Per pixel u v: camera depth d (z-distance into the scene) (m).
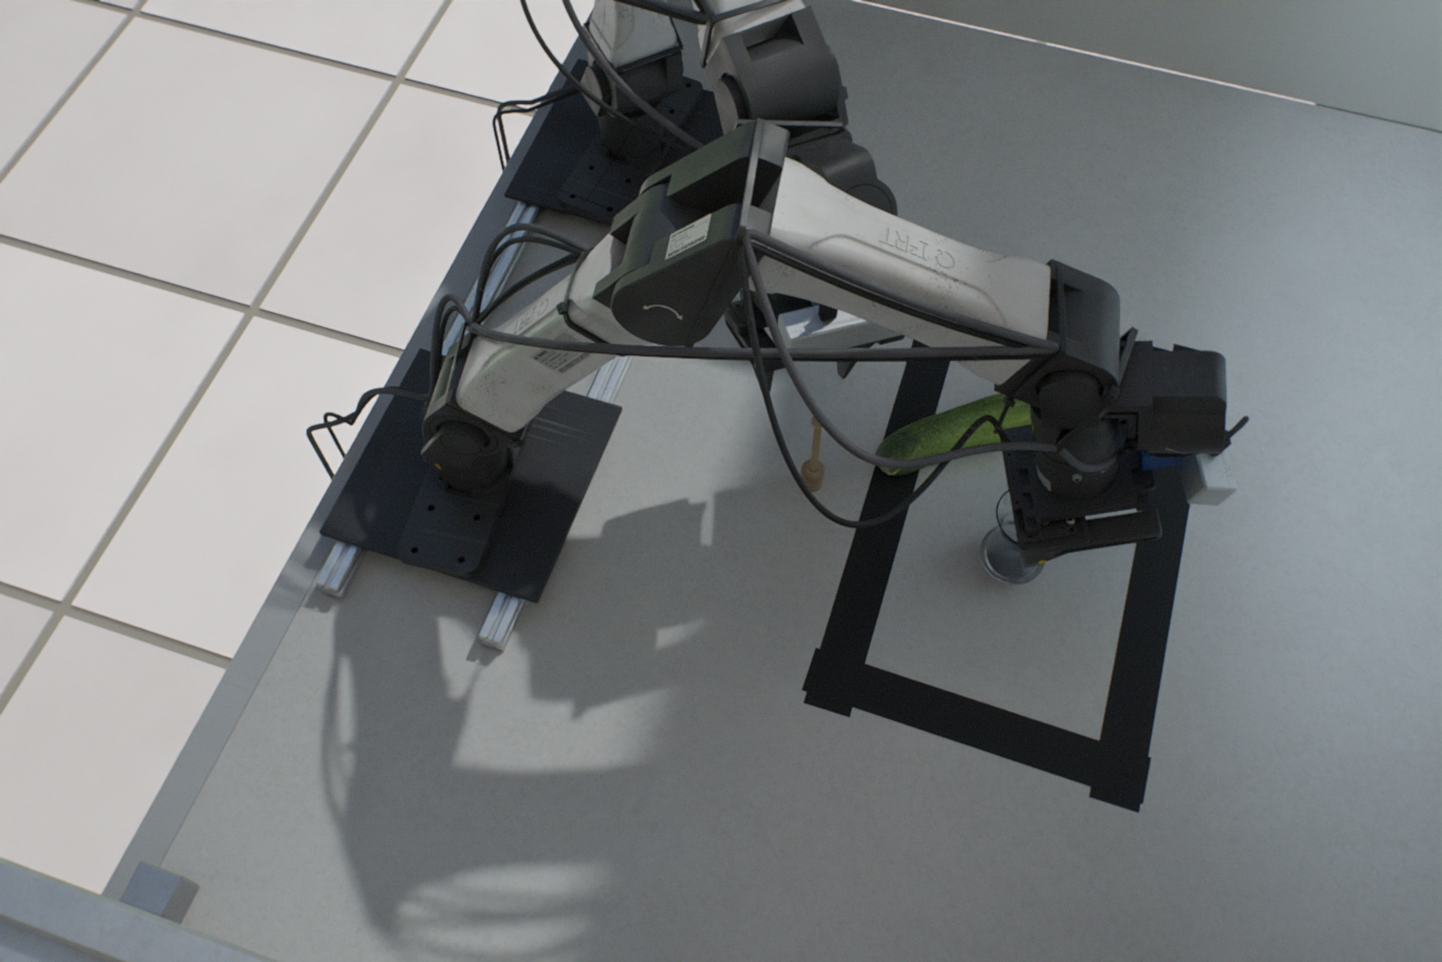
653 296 0.726
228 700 0.989
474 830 0.937
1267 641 1.011
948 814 0.943
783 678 0.995
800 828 0.938
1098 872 0.922
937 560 1.046
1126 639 1.012
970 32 1.354
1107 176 1.254
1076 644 1.010
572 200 1.191
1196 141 1.277
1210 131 1.284
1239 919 0.906
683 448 1.099
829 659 1.003
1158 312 1.172
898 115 1.294
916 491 0.730
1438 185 1.248
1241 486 1.081
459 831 0.936
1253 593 1.032
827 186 0.712
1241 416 1.116
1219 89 1.313
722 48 0.820
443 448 0.950
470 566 1.003
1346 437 1.105
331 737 0.971
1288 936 0.901
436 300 1.181
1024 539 0.903
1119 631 1.015
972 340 0.740
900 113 1.296
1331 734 0.974
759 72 0.816
